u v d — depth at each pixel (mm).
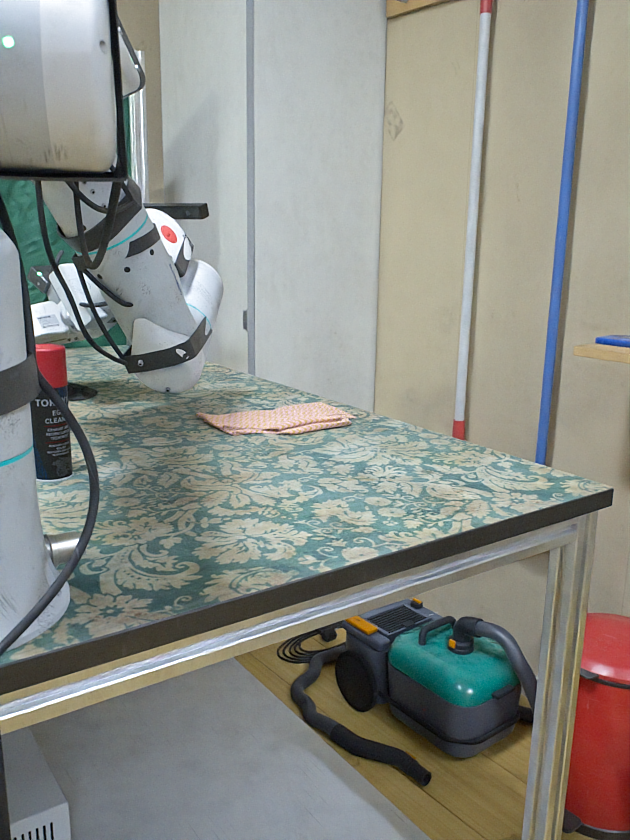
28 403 526
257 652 2135
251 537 694
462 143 1879
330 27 1914
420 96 1966
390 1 1979
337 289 2095
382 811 1239
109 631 527
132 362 1045
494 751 1738
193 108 2013
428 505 783
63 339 1224
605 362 1651
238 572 622
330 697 1932
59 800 1099
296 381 2071
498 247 1836
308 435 1047
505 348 1860
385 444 1009
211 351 2108
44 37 426
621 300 1602
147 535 694
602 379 1662
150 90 2304
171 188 2165
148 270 969
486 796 1597
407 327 2117
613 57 1544
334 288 2087
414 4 1916
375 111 2054
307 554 659
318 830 1197
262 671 2043
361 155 2054
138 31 2246
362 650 1859
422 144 1983
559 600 886
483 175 1842
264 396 1292
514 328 1830
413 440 1031
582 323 1683
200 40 1942
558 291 1662
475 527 726
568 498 811
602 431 1679
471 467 914
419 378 2107
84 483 834
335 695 1941
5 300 485
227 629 594
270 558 650
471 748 1662
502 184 1802
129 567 628
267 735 1423
